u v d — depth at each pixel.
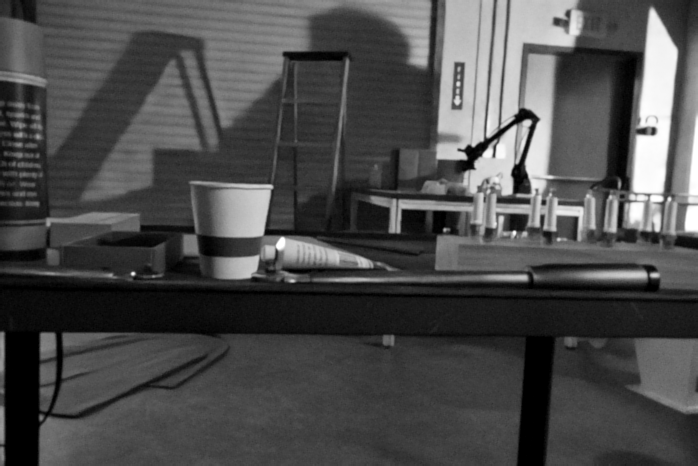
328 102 3.902
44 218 0.576
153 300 0.465
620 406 2.464
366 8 4.653
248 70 4.575
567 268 0.541
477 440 2.061
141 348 2.901
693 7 5.050
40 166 0.563
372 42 4.690
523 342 3.411
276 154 3.933
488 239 0.627
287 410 2.244
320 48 4.633
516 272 0.539
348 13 4.636
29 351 0.975
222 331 0.475
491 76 4.887
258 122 4.617
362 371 2.746
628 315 0.525
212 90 4.545
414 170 3.887
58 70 4.375
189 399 2.308
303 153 4.691
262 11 4.548
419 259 0.781
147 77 4.467
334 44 4.643
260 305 0.477
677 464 1.961
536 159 5.178
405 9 4.696
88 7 4.370
